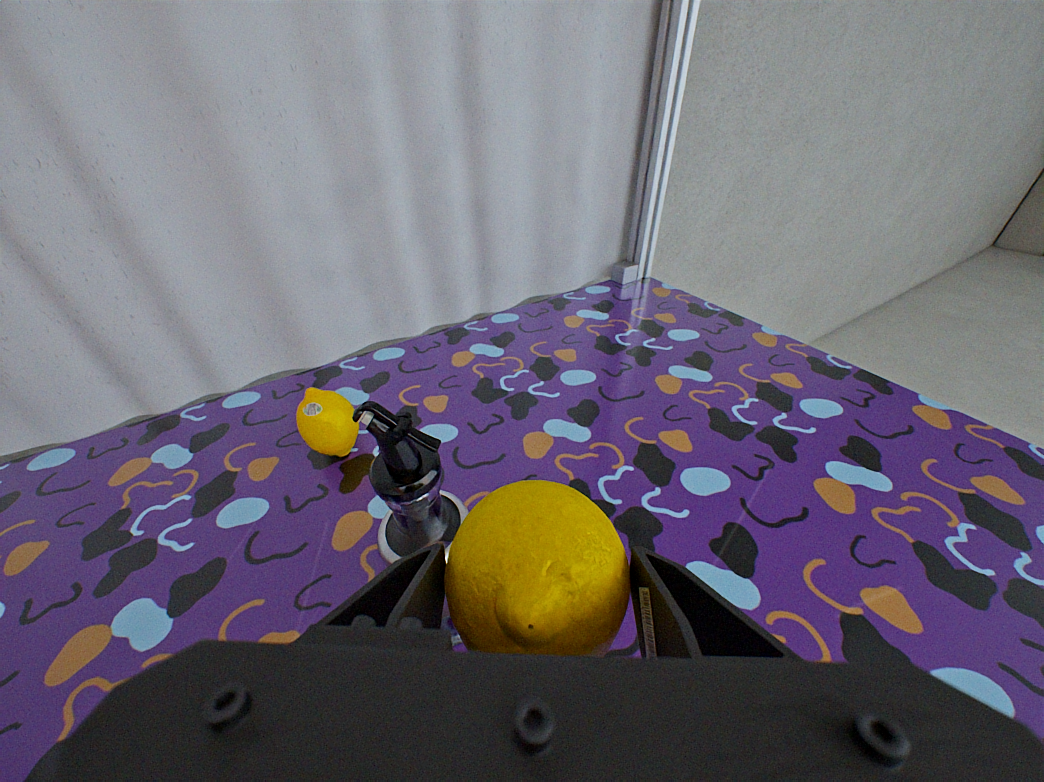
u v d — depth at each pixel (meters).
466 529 0.114
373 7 0.450
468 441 0.479
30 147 0.374
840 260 1.644
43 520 0.412
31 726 0.271
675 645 0.080
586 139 0.653
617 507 0.395
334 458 0.467
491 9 0.496
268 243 0.508
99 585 0.353
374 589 0.102
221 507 0.417
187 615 0.329
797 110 1.023
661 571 0.109
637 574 0.111
